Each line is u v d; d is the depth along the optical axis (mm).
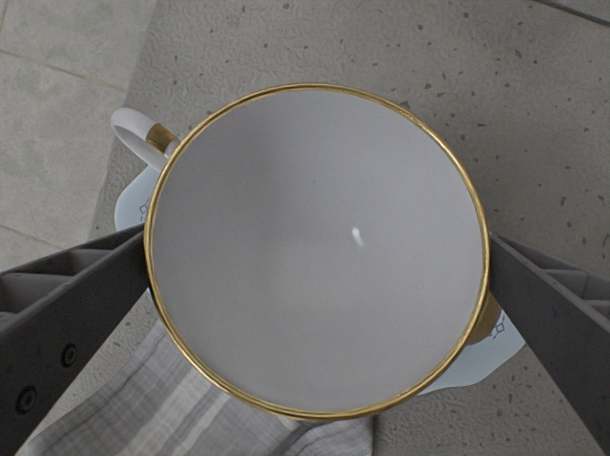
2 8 1069
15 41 1075
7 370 56
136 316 276
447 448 270
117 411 224
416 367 104
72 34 1062
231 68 256
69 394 285
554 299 76
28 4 1063
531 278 85
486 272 103
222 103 259
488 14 243
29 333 61
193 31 256
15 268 79
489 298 194
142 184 237
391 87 251
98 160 1089
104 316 83
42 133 1093
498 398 264
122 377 237
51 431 194
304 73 253
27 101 1088
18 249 1130
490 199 253
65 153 1094
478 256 108
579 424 262
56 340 68
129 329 277
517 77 245
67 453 192
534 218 252
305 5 250
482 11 243
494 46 244
